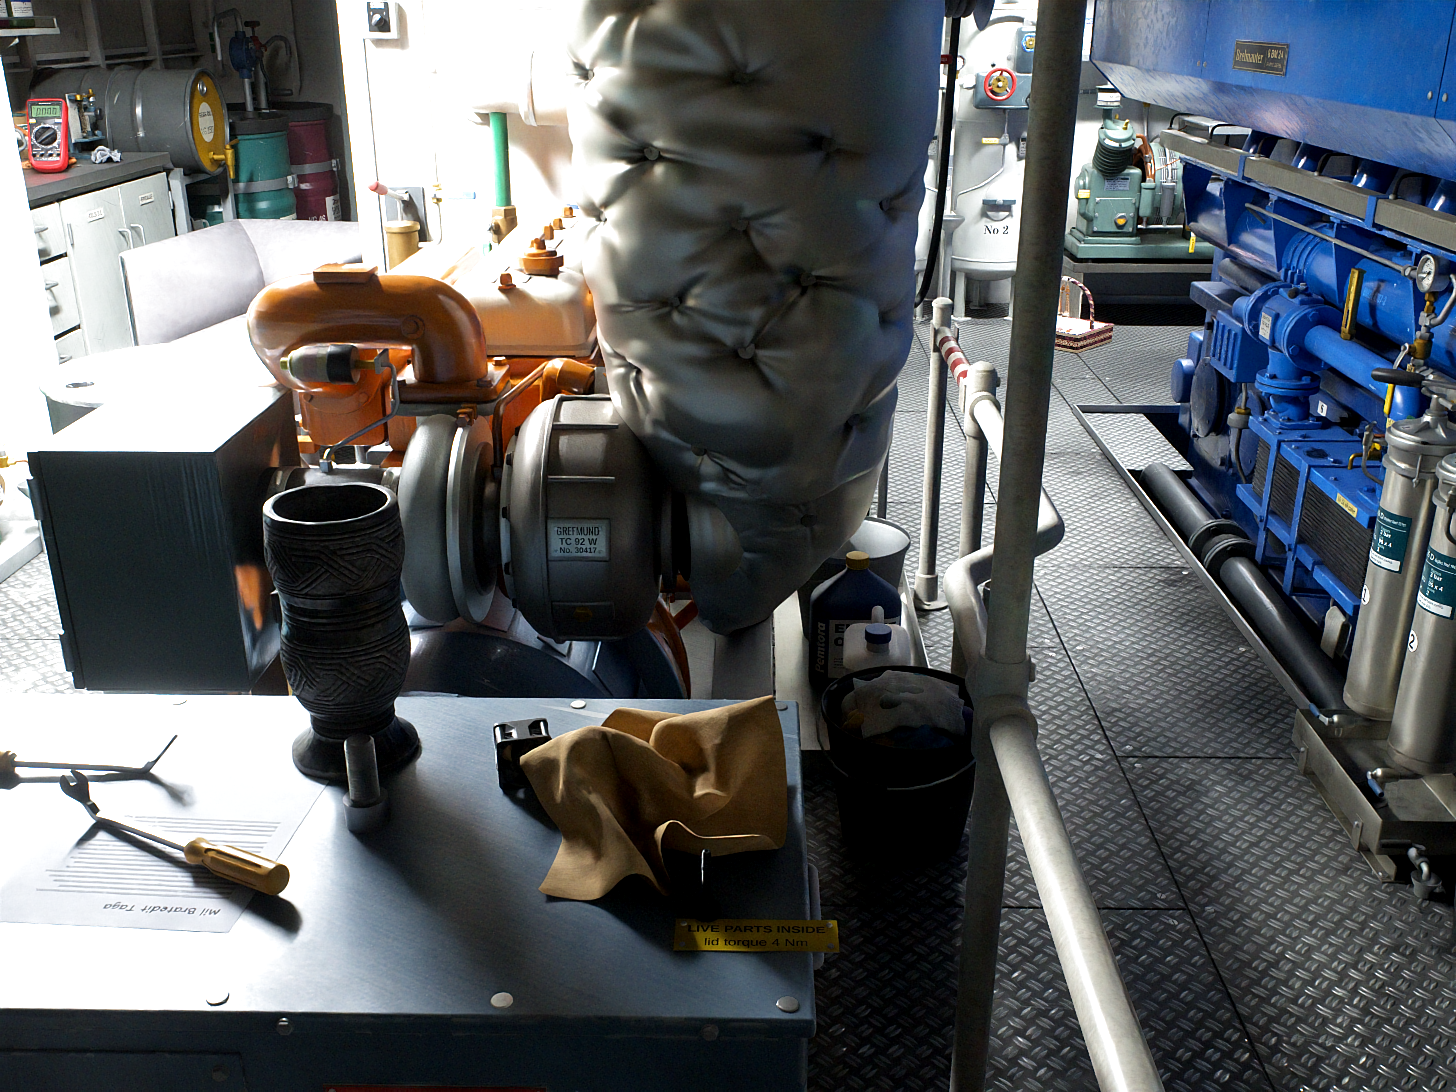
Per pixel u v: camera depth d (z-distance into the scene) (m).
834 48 1.301
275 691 2.681
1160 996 2.042
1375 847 2.319
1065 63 1.190
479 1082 0.784
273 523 0.929
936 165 6.187
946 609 3.345
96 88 4.819
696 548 1.597
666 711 1.090
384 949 0.816
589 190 1.449
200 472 1.501
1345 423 3.263
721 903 0.858
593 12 1.347
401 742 1.022
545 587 1.535
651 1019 0.761
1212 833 2.443
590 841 0.889
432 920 0.841
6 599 3.393
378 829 0.933
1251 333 3.293
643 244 1.401
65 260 4.074
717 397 1.446
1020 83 5.839
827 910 2.234
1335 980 2.076
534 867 0.893
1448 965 2.109
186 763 1.014
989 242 6.186
